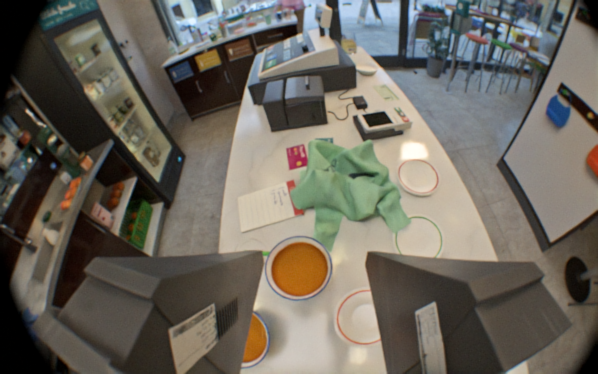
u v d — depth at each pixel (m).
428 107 2.110
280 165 0.590
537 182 1.053
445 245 0.399
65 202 0.684
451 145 1.751
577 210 0.681
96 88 0.935
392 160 0.552
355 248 0.431
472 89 2.313
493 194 1.390
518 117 1.910
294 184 0.535
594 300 0.579
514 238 1.140
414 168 0.520
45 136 0.599
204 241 1.499
